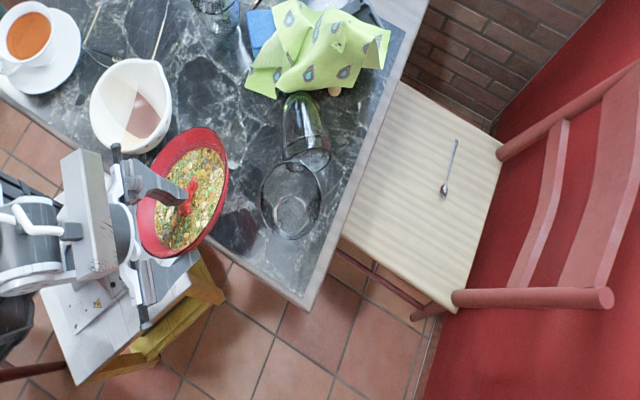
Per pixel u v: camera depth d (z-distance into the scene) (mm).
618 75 655
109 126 639
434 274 910
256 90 694
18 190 587
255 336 1308
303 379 1277
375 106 692
